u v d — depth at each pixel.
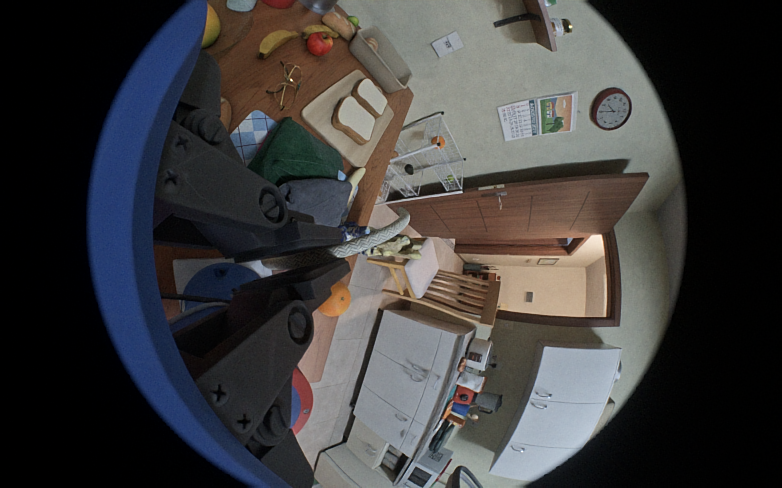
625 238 0.620
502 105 0.610
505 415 0.668
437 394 0.792
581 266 2.016
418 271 1.173
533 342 0.892
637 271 0.455
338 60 0.364
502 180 1.084
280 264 0.069
